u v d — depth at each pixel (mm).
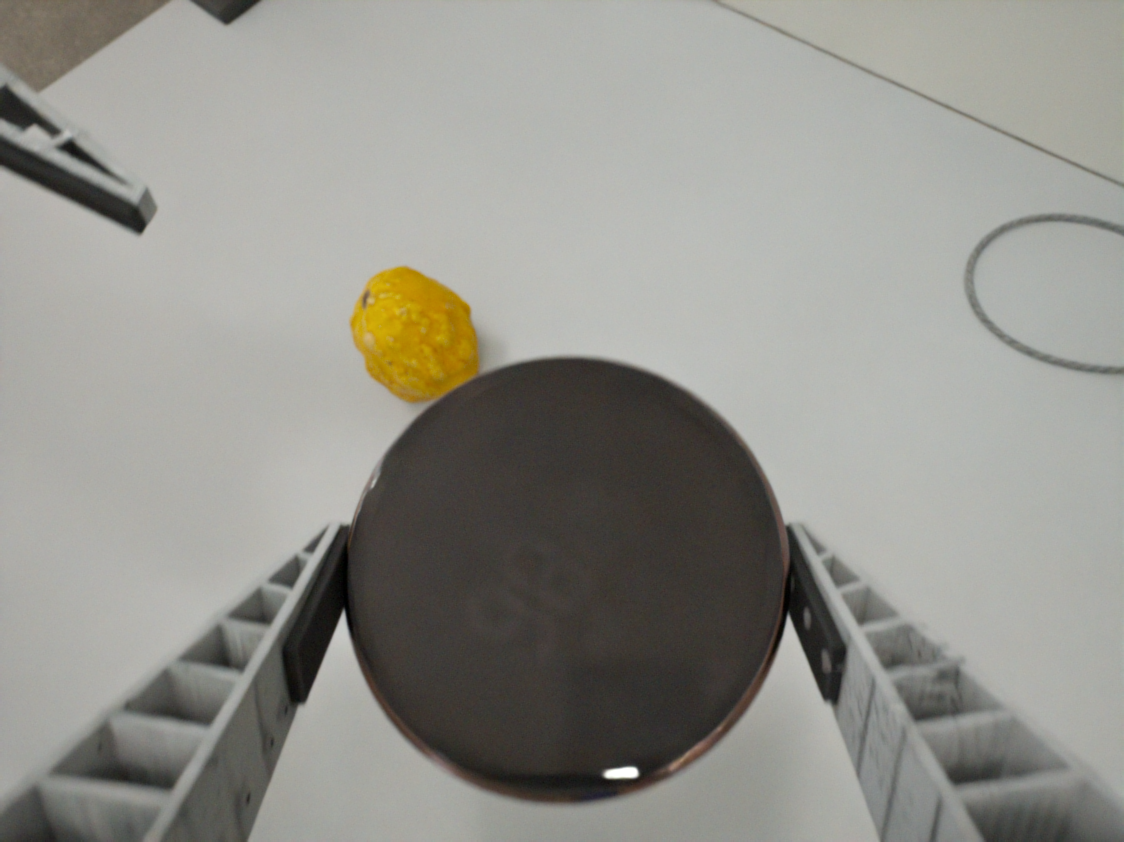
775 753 362
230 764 94
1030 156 486
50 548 463
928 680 103
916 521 399
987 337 437
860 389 434
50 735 414
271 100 608
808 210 492
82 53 2047
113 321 533
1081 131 462
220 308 525
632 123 545
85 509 471
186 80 632
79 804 84
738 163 516
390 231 533
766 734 366
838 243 478
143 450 484
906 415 424
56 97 645
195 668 102
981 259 459
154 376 507
